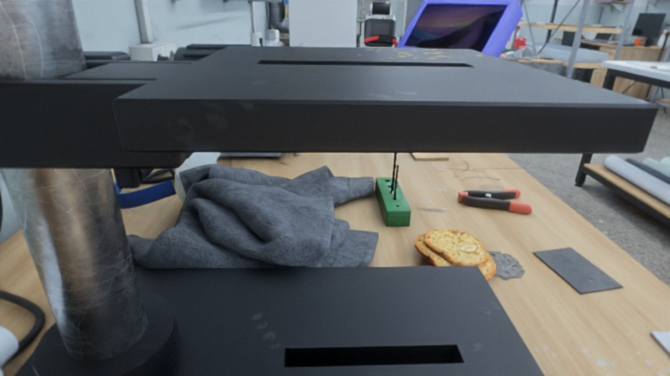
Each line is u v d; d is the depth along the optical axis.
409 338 0.278
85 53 0.218
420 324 0.291
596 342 0.316
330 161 0.674
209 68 0.161
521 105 0.114
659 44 5.216
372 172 0.633
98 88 0.149
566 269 0.402
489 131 0.116
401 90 0.126
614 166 2.531
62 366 0.221
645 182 2.278
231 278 0.335
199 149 0.115
